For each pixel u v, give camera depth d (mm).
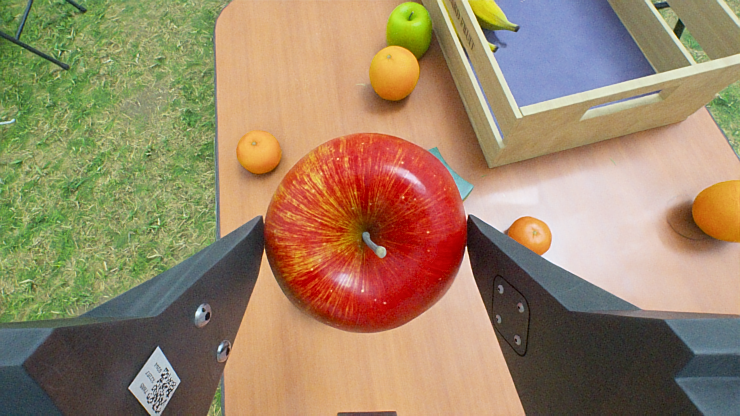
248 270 111
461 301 434
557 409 80
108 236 1306
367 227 117
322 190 104
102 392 59
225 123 552
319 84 567
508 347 100
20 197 1389
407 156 106
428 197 102
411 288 105
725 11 413
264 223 118
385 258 110
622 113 431
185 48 1615
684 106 456
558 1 581
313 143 528
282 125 544
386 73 484
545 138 445
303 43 600
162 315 73
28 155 1461
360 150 106
